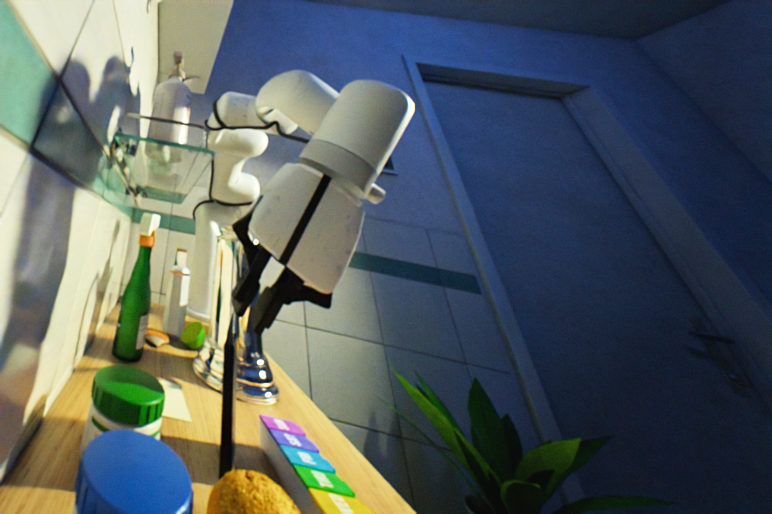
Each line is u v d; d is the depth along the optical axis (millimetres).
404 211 1088
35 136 178
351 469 295
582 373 918
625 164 1228
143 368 421
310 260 276
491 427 687
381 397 815
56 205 228
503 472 636
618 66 1455
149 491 156
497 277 959
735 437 844
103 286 514
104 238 453
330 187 292
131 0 427
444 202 1105
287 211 292
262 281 962
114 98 373
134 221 947
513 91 1489
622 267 1072
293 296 276
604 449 832
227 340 302
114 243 567
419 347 872
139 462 174
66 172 242
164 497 155
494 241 1119
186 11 745
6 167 150
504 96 1473
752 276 976
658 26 1454
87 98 264
